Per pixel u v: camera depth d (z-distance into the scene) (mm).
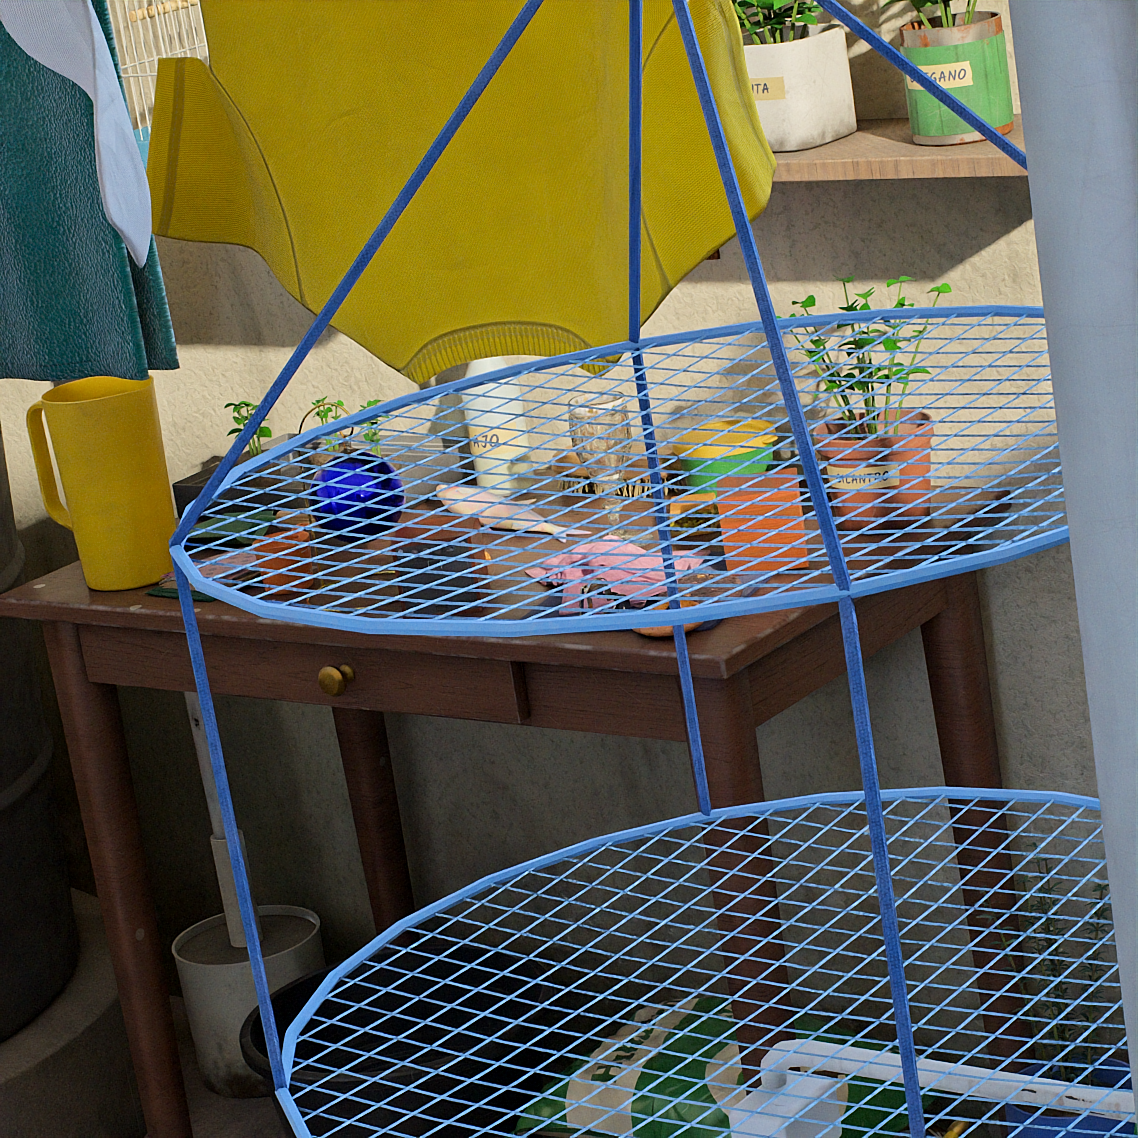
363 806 4157
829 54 3356
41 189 2208
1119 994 3654
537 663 3310
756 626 3186
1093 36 616
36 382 4391
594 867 4067
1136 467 640
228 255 4106
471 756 4132
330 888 4363
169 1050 3879
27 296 2240
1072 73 620
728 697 3185
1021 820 3658
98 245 2186
